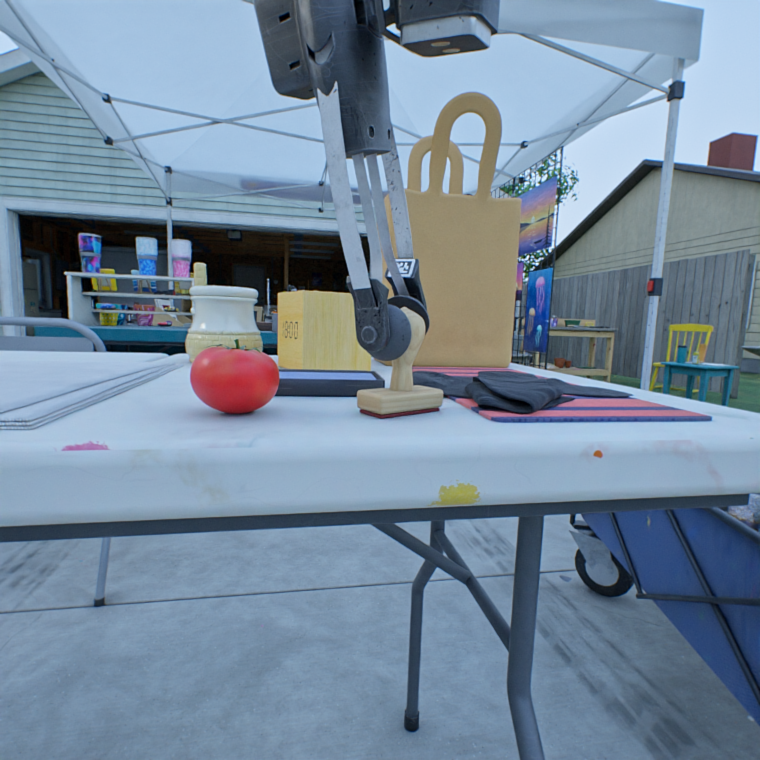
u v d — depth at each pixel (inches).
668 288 259.62
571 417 12.90
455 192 31.57
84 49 92.96
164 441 9.65
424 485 10.46
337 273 573.55
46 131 231.75
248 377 11.52
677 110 77.34
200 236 444.40
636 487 11.51
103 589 50.04
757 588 26.75
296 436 10.28
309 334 22.01
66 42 90.05
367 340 11.83
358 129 10.60
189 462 9.47
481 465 10.65
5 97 226.87
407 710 35.74
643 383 83.43
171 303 167.35
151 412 12.30
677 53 74.61
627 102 91.52
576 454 11.09
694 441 11.77
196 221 249.48
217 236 447.10
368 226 11.98
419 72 122.43
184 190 165.53
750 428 12.74
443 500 10.65
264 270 557.93
